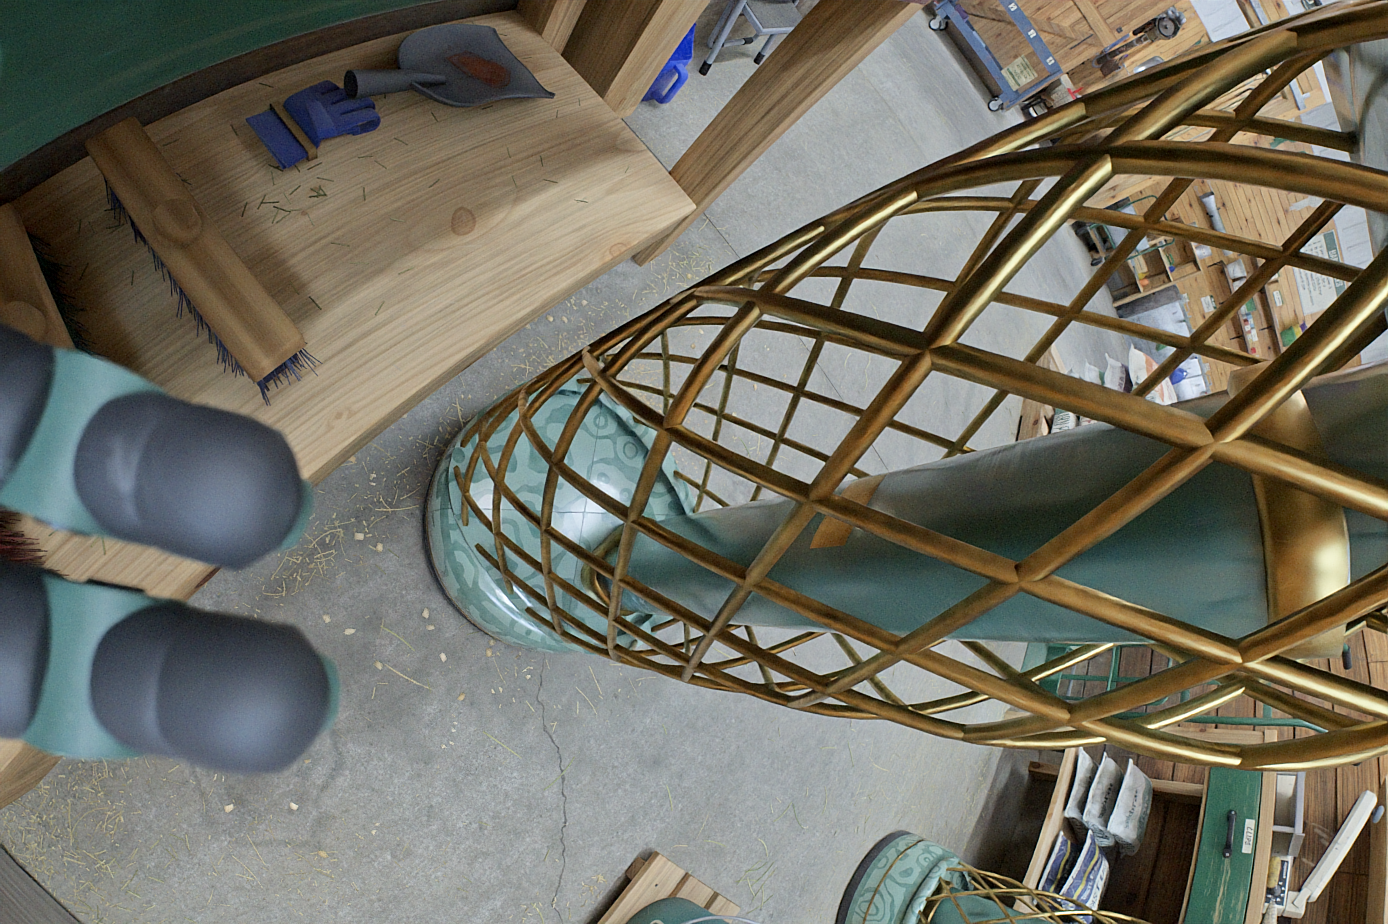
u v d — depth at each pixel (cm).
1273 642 7.8
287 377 46.7
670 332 103.0
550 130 71.7
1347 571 7.8
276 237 49.8
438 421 77.4
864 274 32.7
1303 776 58.2
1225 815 68.9
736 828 87.9
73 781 41.4
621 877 75.4
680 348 103.4
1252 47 5.5
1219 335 397.1
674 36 86.8
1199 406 15.7
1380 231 7.7
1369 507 5.1
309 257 51.5
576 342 92.0
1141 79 9.4
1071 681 160.1
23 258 28.7
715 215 117.8
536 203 67.8
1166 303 395.8
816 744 101.4
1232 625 12.2
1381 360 8.8
